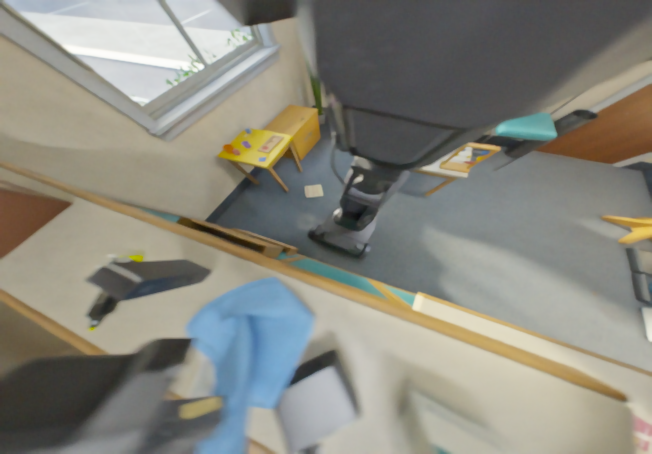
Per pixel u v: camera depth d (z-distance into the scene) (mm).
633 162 1409
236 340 138
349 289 203
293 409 132
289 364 152
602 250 1180
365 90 130
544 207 1343
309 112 1429
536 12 67
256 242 574
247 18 135
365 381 160
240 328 148
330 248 1264
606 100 1097
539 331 991
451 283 1125
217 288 202
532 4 66
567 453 136
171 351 80
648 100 1045
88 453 50
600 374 387
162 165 878
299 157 1601
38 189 284
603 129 1264
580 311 1027
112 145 687
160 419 80
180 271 172
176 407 87
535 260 1168
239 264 214
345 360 167
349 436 145
